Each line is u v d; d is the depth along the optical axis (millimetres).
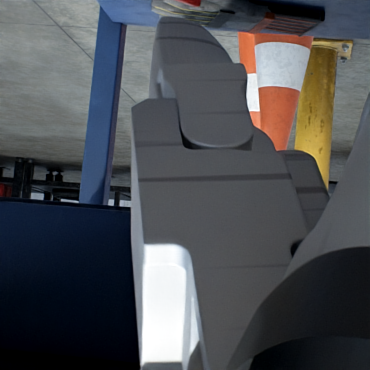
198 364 102
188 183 124
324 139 2806
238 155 131
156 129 135
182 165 128
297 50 2109
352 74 3241
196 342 116
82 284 964
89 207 996
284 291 82
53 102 4386
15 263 975
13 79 3897
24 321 965
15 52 3371
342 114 4026
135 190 133
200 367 101
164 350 125
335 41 2789
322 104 2813
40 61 3488
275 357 82
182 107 141
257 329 81
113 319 956
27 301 968
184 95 144
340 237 88
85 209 975
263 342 76
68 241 972
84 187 1566
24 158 7001
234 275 109
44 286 968
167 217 118
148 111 139
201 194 122
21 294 969
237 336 101
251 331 82
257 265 111
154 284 118
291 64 2106
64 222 976
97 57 1597
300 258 93
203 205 120
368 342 79
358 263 79
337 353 79
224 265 111
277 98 2105
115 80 1589
